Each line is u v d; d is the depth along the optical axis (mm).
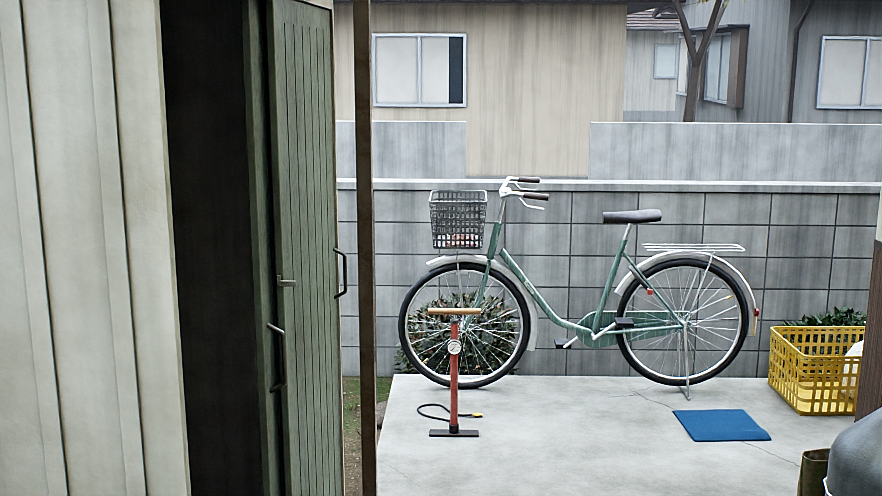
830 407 4182
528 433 4002
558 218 5425
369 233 2946
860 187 5317
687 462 3717
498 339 5139
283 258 2058
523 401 4369
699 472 3628
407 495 3438
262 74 1960
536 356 5622
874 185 5317
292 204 2151
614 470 3647
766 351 5577
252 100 1875
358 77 2836
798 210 5373
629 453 3802
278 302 2072
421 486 3510
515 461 3727
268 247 2037
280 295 2068
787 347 4325
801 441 3916
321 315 2602
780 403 4343
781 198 5360
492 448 3849
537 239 5457
